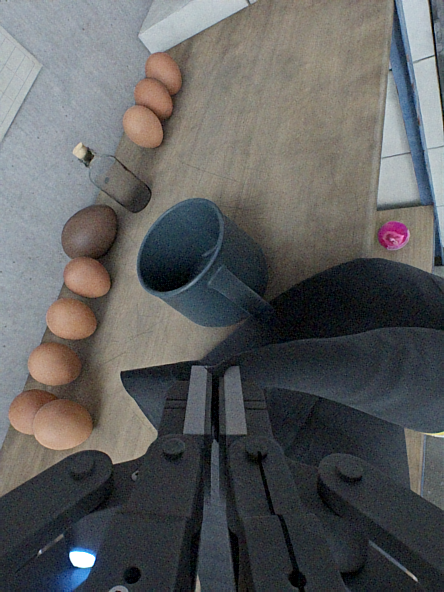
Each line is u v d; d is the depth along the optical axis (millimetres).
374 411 152
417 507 64
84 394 373
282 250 304
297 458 143
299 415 167
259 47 447
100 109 552
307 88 366
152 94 454
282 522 56
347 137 312
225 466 88
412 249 778
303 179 321
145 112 439
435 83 568
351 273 254
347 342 142
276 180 339
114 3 572
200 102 474
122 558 50
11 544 57
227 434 85
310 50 388
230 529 80
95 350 392
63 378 356
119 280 417
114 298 409
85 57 530
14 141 448
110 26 566
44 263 481
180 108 497
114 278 424
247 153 378
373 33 344
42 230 479
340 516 68
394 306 244
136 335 364
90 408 360
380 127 298
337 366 133
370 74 326
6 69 437
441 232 925
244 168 372
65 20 503
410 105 583
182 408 102
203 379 109
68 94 508
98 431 341
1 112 432
